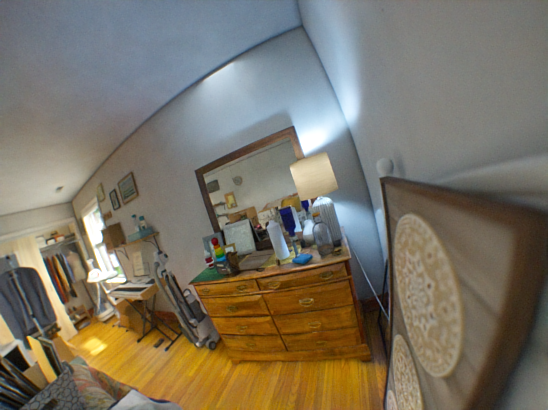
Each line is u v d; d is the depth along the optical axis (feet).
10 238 5.031
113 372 4.084
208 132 5.050
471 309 0.468
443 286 0.674
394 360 1.593
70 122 3.512
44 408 0.742
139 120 5.447
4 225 4.842
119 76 3.217
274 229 3.645
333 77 3.426
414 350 1.059
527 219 0.236
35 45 1.412
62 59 1.939
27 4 0.932
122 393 2.260
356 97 2.501
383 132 1.979
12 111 1.987
